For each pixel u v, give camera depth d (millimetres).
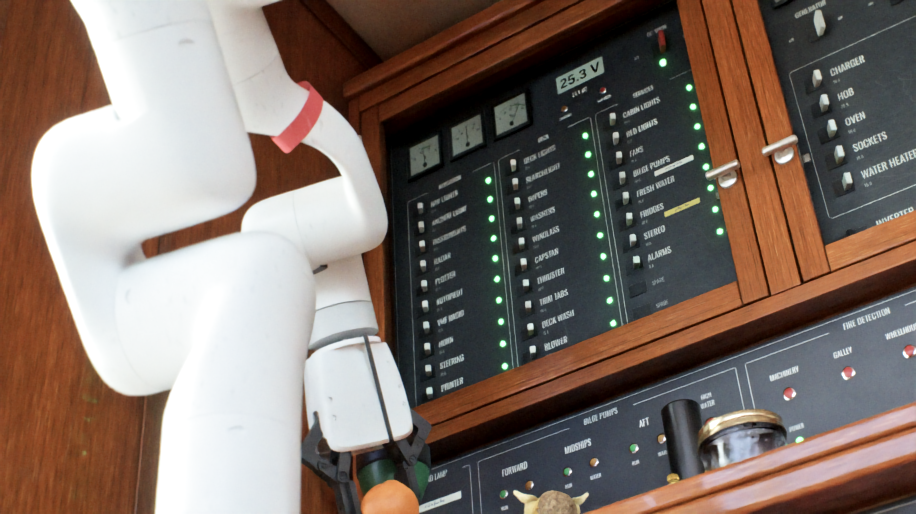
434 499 1478
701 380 1365
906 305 1280
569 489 1388
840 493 889
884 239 1276
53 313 1142
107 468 1143
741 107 1448
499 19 1732
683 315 1360
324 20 1899
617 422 1396
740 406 1325
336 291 1111
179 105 754
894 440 861
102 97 1317
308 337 814
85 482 1111
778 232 1344
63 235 773
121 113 764
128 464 1172
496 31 1733
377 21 1980
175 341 782
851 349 1289
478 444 1484
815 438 894
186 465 707
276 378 756
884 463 858
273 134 978
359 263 1142
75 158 762
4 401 1052
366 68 1999
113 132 760
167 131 754
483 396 1452
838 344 1300
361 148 1043
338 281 1115
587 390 1399
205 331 756
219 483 698
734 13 1539
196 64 761
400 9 1964
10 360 1073
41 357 1109
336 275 1116
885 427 871
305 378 1110
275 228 1044
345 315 1108
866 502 915
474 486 1457
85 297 782
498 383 1449
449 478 1481
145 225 784
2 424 1042
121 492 1150
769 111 1426
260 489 708
